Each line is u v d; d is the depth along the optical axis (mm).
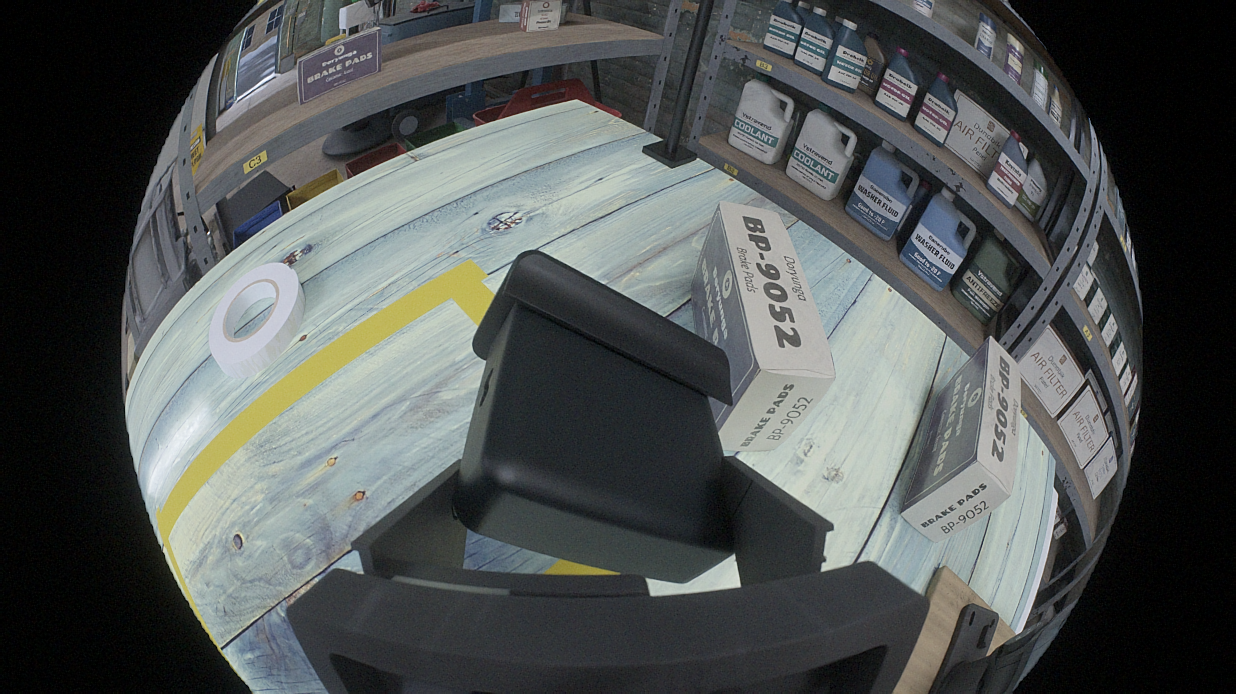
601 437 133
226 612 146
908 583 281
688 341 195
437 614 51
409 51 713
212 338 280
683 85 530
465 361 355
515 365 135
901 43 980
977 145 880
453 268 417
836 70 938
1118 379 536
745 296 299
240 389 285
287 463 262
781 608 54
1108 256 608
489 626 50
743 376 283
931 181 1216
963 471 255
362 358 337
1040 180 754
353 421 300
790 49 1084
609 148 617
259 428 270
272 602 186
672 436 155
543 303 161
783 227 365
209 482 218
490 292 405
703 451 159
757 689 58
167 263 607
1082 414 759
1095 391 754
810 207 1228
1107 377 548
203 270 444
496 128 621
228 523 207
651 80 1853
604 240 476
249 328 326
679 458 148
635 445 140
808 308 304
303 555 223
